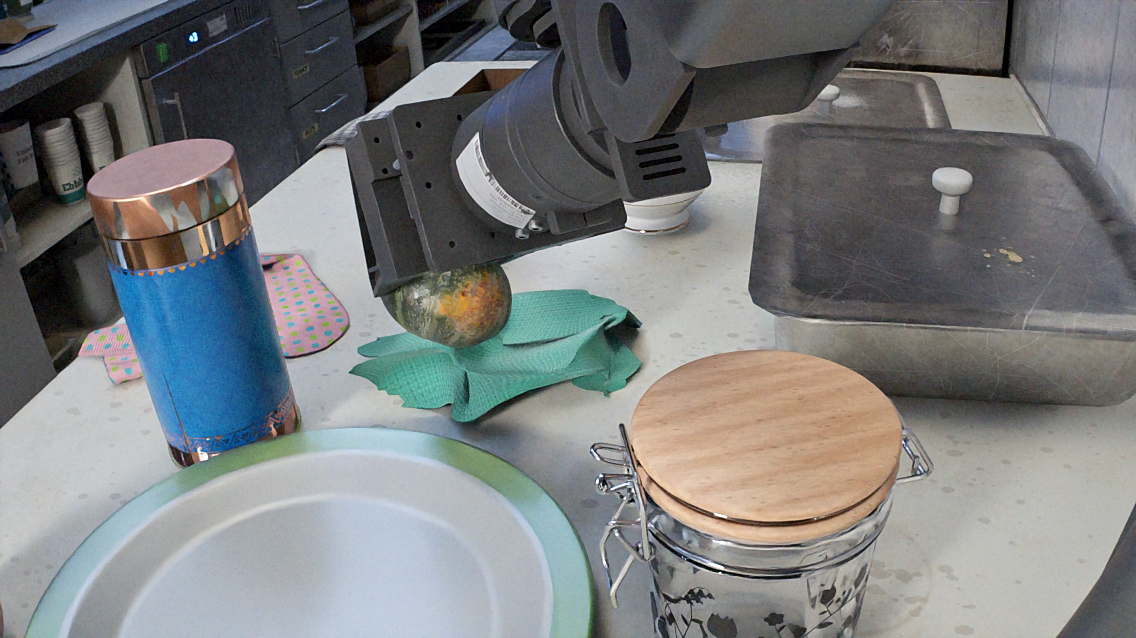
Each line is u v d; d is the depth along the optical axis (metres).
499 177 0.374
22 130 1.781
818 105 1.021
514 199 0.378
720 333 0.626
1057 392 0.520
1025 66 1.043
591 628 0.388
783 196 0.648
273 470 0.495
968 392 0.532
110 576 0.428
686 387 0.366
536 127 0.341
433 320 0.480
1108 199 0.626
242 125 2.449
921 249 0.579
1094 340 0.495
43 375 1.806
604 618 0.422
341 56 2.985
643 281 0.693
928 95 1.032
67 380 0.619
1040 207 0.626
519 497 0.464
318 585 0.435
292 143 2.714
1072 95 0.834
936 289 0.535
